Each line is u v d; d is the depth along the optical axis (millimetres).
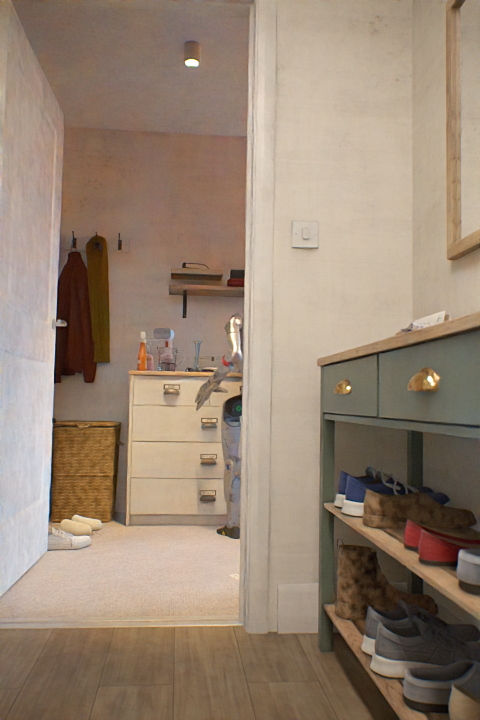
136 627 1964
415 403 1124
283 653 1782
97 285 3964
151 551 2950
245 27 2978
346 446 2011
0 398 2155
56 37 3089
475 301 1621
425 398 1079
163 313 4083
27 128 2416
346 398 1586
